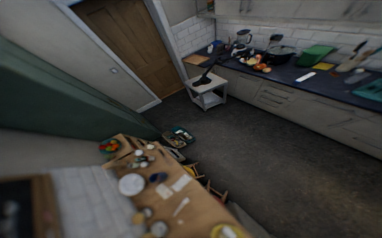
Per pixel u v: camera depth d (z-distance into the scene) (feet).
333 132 4.892
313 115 4.825
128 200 3.395
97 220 2.439
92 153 4.133
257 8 3.735
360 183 4.542
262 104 6.381
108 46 5.219
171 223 2.957
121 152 4.439
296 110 5.187
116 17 4.567
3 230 1.581
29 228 1.743
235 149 6.238
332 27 3.657
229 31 5.903
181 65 7.256
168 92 9.614
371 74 3.800
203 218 2.867
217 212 2.866
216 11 4.625
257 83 5.339
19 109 2.600
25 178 2.210
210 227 2.753
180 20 5.203
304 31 4.134
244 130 6.665
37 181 2.290
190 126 7.608
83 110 3.367
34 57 3.639
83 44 4.401
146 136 6.670
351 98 3.551
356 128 4.112
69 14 3.637
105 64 5.304
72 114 3.312
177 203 3.151
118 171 4.026
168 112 8.661
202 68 6.291
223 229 2.584
